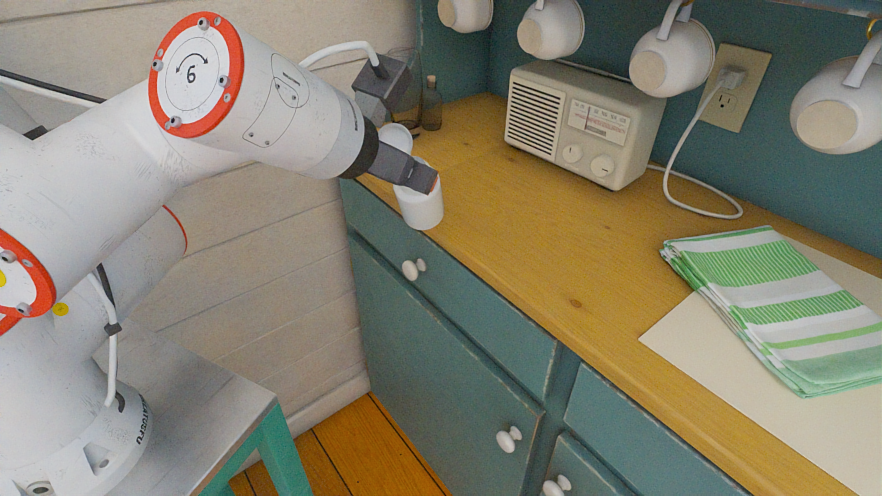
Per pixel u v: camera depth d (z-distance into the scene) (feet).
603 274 1.943
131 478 1.564
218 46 0.920
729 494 1.451
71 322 1.375
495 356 2.287
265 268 3.263
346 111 1.228
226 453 1.644
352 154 1.286
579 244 2.099
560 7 2.024
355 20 2.791
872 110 1.301
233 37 0.906
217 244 2.956
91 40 2.070
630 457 1.765
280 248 3.260
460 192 2.437
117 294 1.525
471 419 2.817
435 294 2.549
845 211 2.057
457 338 2.561
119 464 1.539
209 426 1.714
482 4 2.417
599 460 2.041
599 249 2.072
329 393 4.392
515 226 2.204
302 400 4.225
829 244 2.105
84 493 1.467
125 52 2.169
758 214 2.289
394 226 2.629
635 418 1.659
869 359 1.533
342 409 4.589
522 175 2.576
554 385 2.092
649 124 2.243
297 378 4.039
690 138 2.478
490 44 3.352
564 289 1.872
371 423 4.473
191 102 0.937
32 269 0.804
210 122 0.912
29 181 0.838
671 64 1.672
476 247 2.080
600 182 2.428
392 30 2.977
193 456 1.625
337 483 4.033
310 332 3.861
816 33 1.902
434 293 2.554
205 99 0.923
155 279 1.711
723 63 2.199
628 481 1.935
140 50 2.201
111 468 1.518
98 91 2.177
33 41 1.953
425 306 2.749
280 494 2.236
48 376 1.307
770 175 2.241
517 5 3.034
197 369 1.910
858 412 1.438
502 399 2.402
